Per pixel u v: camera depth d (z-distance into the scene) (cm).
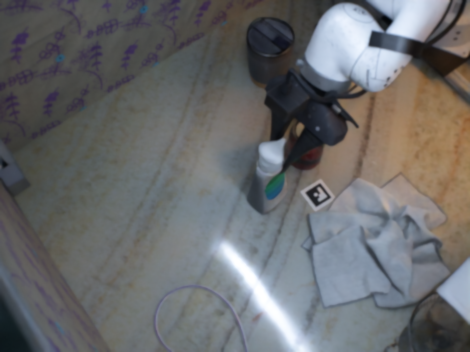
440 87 111.4
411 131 107.5
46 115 104.6
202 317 94.0
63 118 108.6
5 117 97.9
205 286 96.1
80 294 95.8
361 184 101.9
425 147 106.1
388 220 95.4
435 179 103.5
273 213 101.2
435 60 110.9
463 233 99.2
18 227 82.6
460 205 101.3
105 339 92.7
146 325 93.6
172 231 100.1
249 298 95.2
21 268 62.5
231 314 94.1
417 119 108.6
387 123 108.3
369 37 72.3
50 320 58.7
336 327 93.0
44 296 65.0
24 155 106.6
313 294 95.3
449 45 110.7
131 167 105.2
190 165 105.2
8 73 90.5
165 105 110.5
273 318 93.8
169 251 98.7
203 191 103.1
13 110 97.9
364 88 75.2
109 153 106.5
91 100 109.8
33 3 82.9
